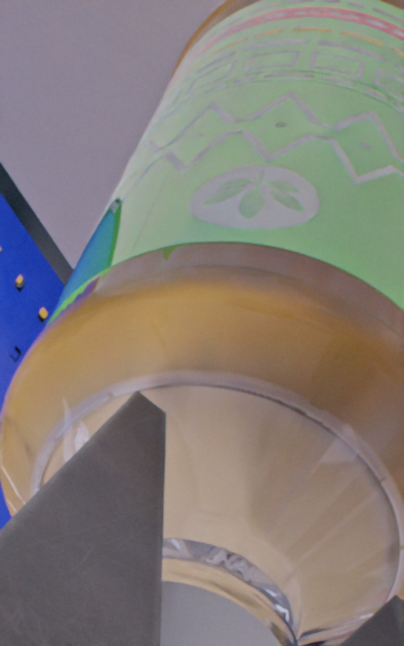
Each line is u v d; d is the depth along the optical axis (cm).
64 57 70.8
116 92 70.9
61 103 75.1
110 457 15.3
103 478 14.8
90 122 75.1
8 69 75.1
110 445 15.5
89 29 67.3
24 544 12.7
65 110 75.5
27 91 76.1
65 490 14.0
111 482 14.9
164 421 17.1
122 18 64.9
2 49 73.6
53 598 12.4
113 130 74.5
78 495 14.1
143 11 63.4
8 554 12.3
